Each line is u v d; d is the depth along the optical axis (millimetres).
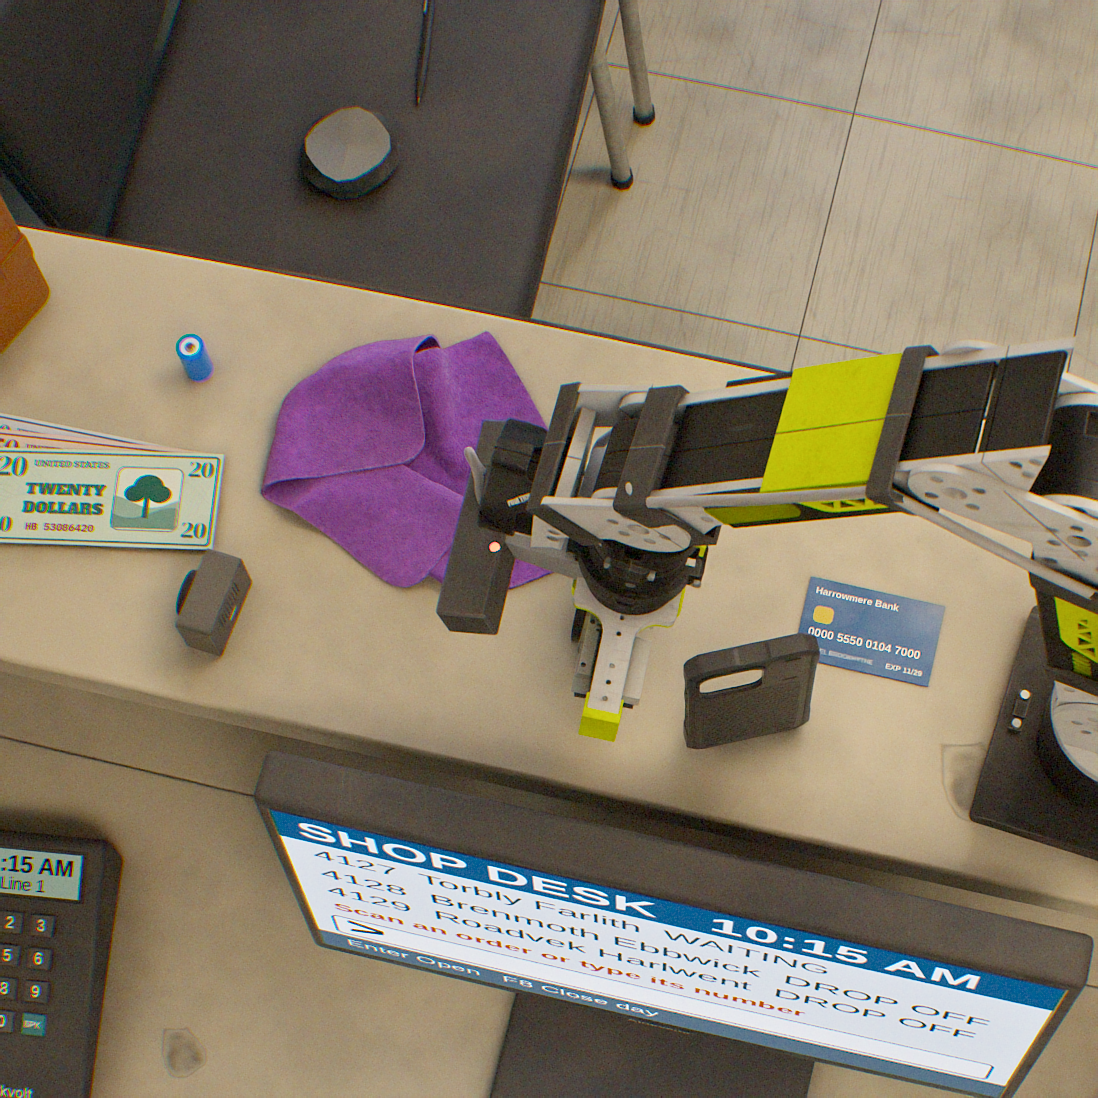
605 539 1307
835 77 2831
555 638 1514
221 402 1553
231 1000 1764
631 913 1432
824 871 1796
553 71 2297
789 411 1173
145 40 2206
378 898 1525
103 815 1799
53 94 2044
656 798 1488
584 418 1287
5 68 1952
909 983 1438
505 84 2292
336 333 1567
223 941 1776
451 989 1769
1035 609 1507
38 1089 1719
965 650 1516
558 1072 1740
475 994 1768
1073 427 1108
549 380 1560
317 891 1542
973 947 1381
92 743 1814
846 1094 1753
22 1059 1720
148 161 2267
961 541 1535
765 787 1491
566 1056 1744
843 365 1159
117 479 1534
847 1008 1516
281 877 1789
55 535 1523
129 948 1773
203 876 1788
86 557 1524
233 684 1503
